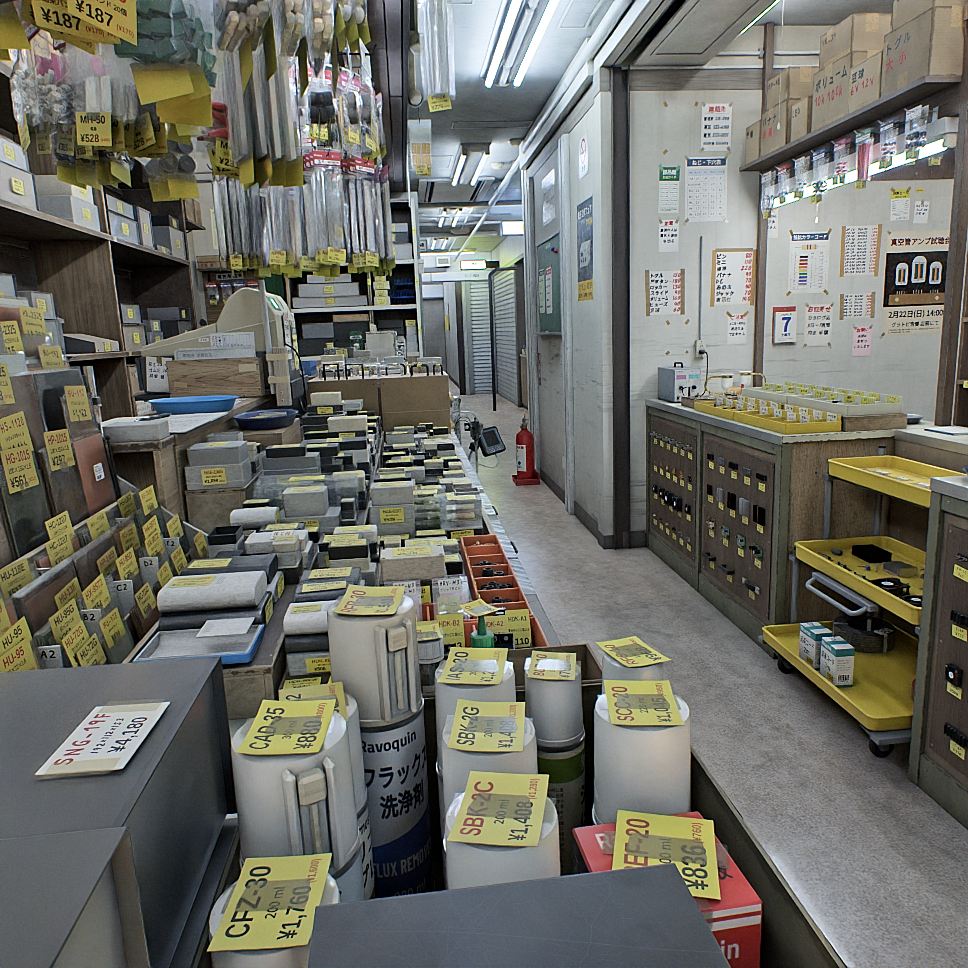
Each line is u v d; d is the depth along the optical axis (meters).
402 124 3.247
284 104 0.877
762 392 3.102
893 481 2.120
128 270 4.178
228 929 0.314
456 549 1.267
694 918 0.254
